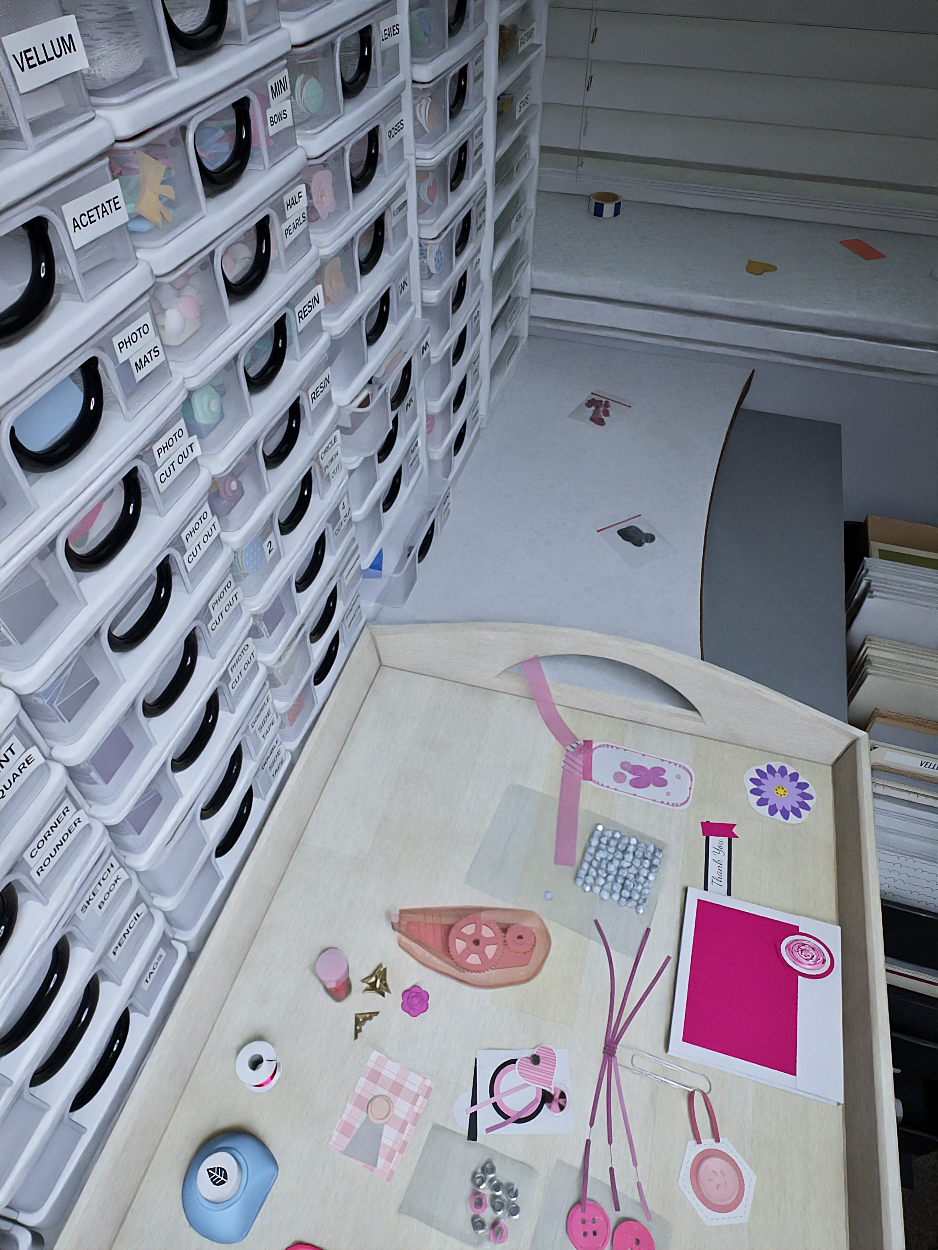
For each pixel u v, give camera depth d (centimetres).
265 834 43.9
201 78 27.1
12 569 23.8
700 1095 37.4
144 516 31.1
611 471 71.6
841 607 65.9
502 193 66.0
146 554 29.9
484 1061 38.2
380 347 48.6
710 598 66.5
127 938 35.1
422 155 47.5
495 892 44.0
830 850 45.9
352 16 36.0
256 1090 37.2
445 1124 36.5
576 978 40.9
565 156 96.1
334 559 48.3
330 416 43.5
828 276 80.2
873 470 88.2
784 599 66.4
